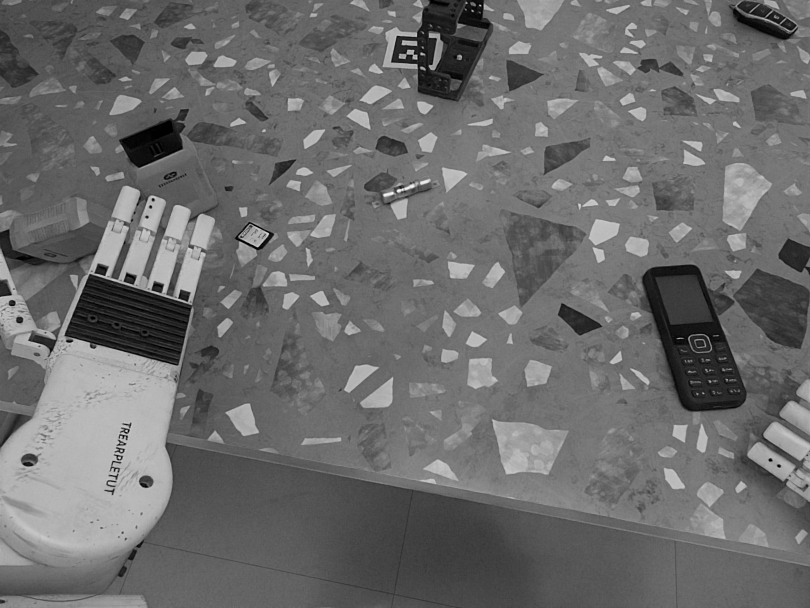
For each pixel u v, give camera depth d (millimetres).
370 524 1238
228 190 655
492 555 1200
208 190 618
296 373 545
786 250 592
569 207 628
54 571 295
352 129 695
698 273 566
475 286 584
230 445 517
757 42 745
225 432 520
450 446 507
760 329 551
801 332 548
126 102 731
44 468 295
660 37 756
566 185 643
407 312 572
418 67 689
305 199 645
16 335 385
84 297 415
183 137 577
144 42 786
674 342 532
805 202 621
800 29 755
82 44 789
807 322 553
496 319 565
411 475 496
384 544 1217
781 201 622
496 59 746
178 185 590
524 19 783
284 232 624
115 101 732
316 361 550
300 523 1243
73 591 319
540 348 549
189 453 1325
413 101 714
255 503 1266
